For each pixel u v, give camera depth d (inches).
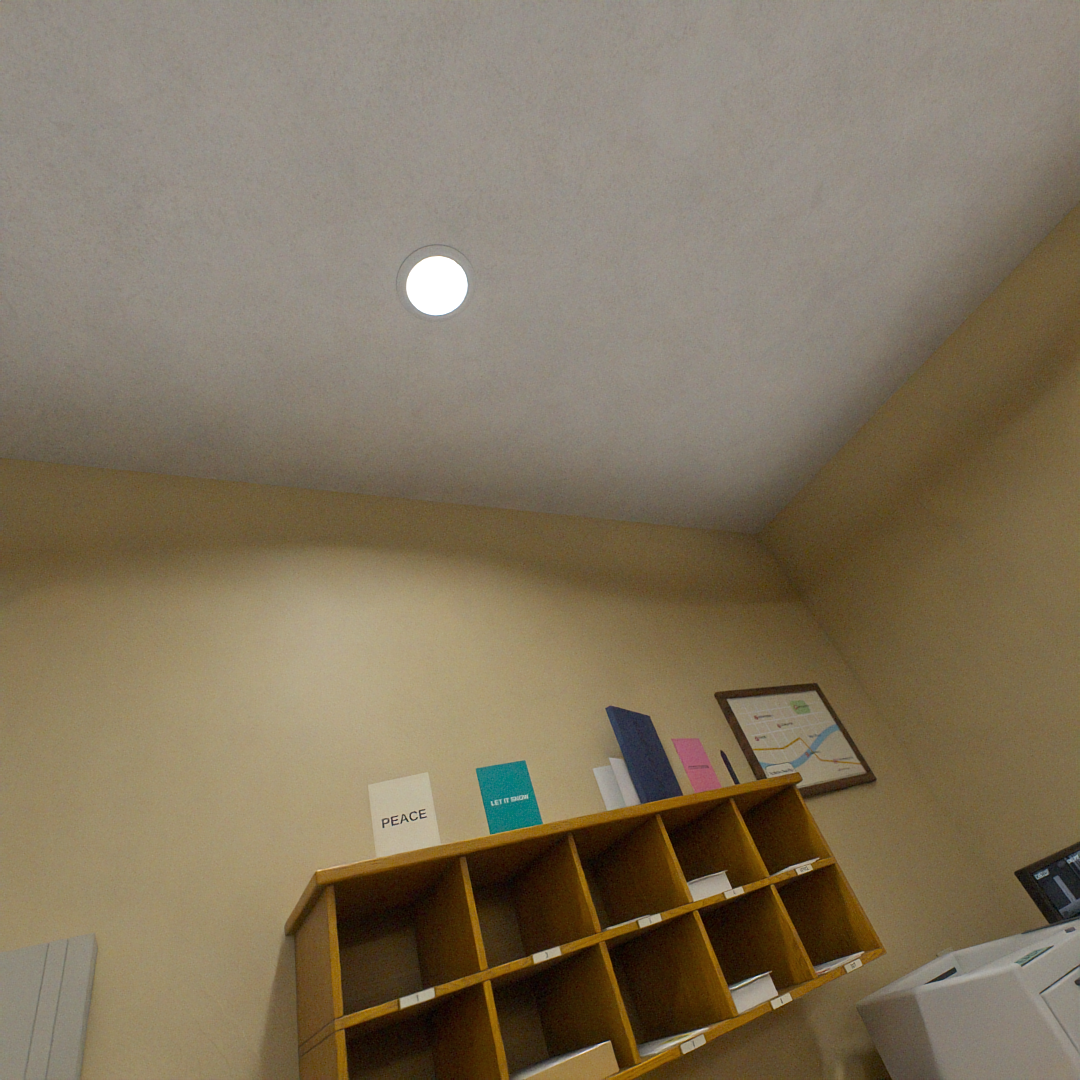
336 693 51.41
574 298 57.90
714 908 46.23
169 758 42.83
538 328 59.24
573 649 66.51
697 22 43.76
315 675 51.70
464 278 52.75
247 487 62.49
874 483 85.65
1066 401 67.26
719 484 88.29
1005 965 39.99
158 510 56.14
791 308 66.90
